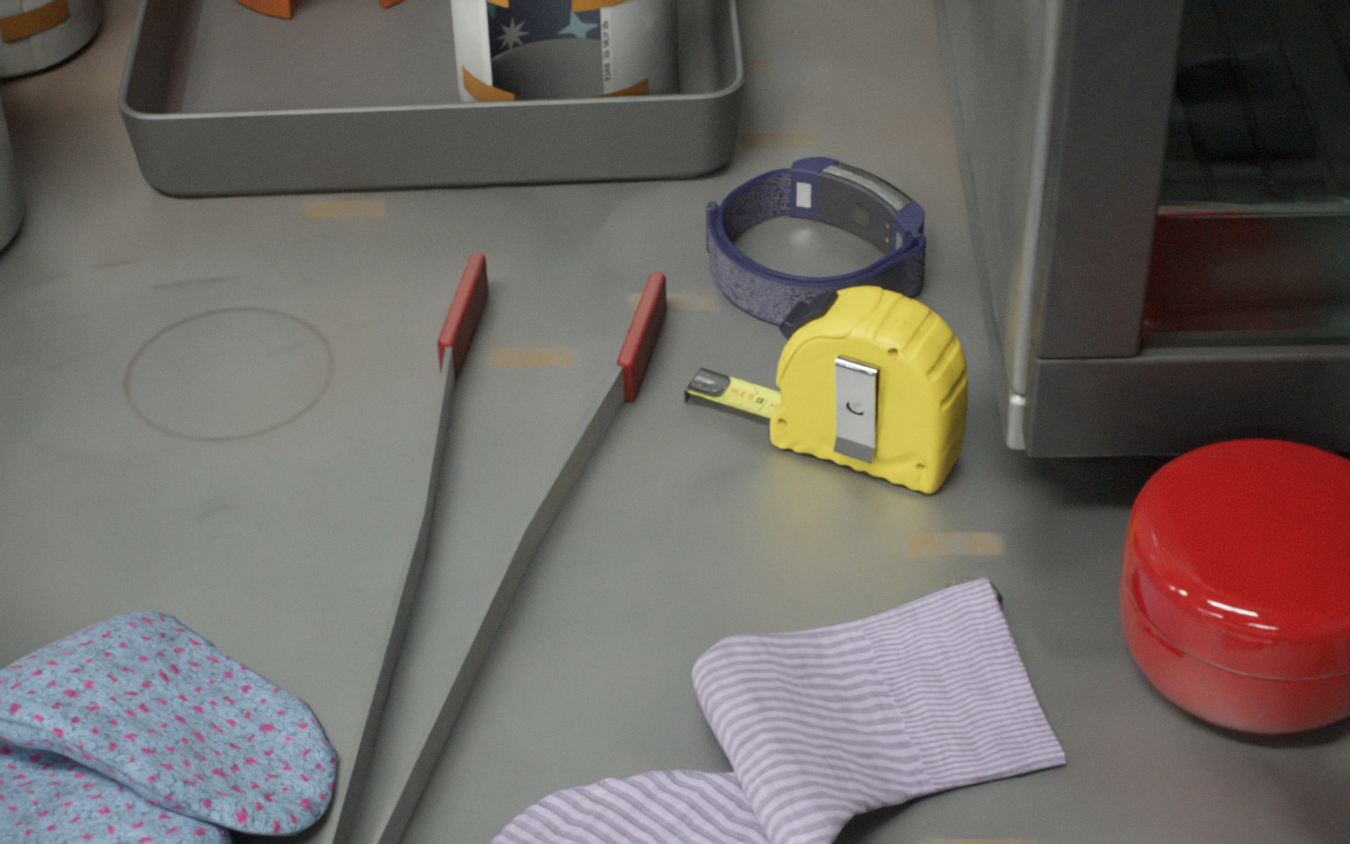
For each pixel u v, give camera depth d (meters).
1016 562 0.759
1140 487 0.783
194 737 0.686
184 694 0.699
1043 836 0.678
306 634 0.742
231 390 0.828
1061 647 0.731
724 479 0.790
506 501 0.784
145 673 0.698
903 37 0.984
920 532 0.770
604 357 0.837
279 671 0.731
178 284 0.873
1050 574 0.755
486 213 0.901
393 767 0.702
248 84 0.963
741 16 0.998
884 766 0.688
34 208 0.909
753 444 0.802
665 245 0.884
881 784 0.681
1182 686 0.690
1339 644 0.666
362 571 0.762
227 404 0.823
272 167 0.899
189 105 0.953
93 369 0.838
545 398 0.822
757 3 1.006
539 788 0.695
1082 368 0.723
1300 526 0.684
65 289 0.872
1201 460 0.709
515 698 0.721
